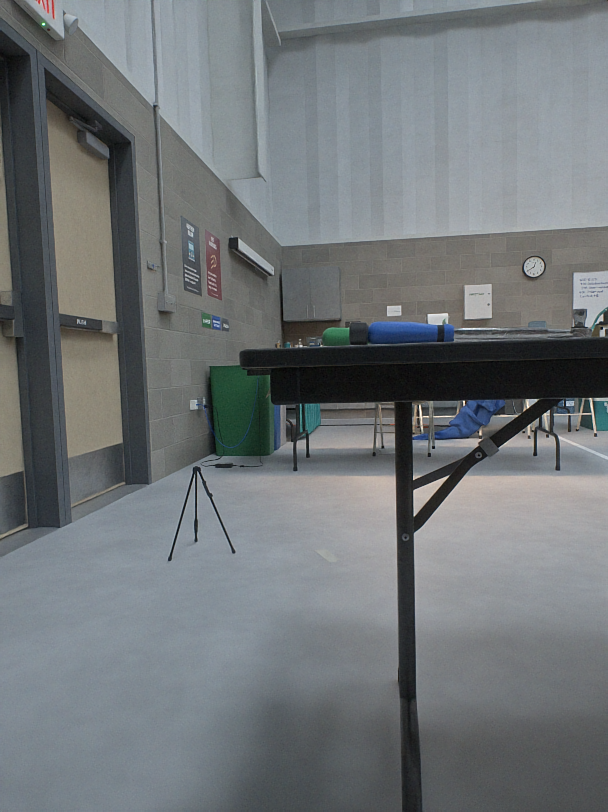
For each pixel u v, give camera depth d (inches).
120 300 145.35
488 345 23.17
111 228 144.33
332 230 336.24
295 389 25.66
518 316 321.07
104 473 138.59
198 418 187.77
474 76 319.05
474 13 312.98
